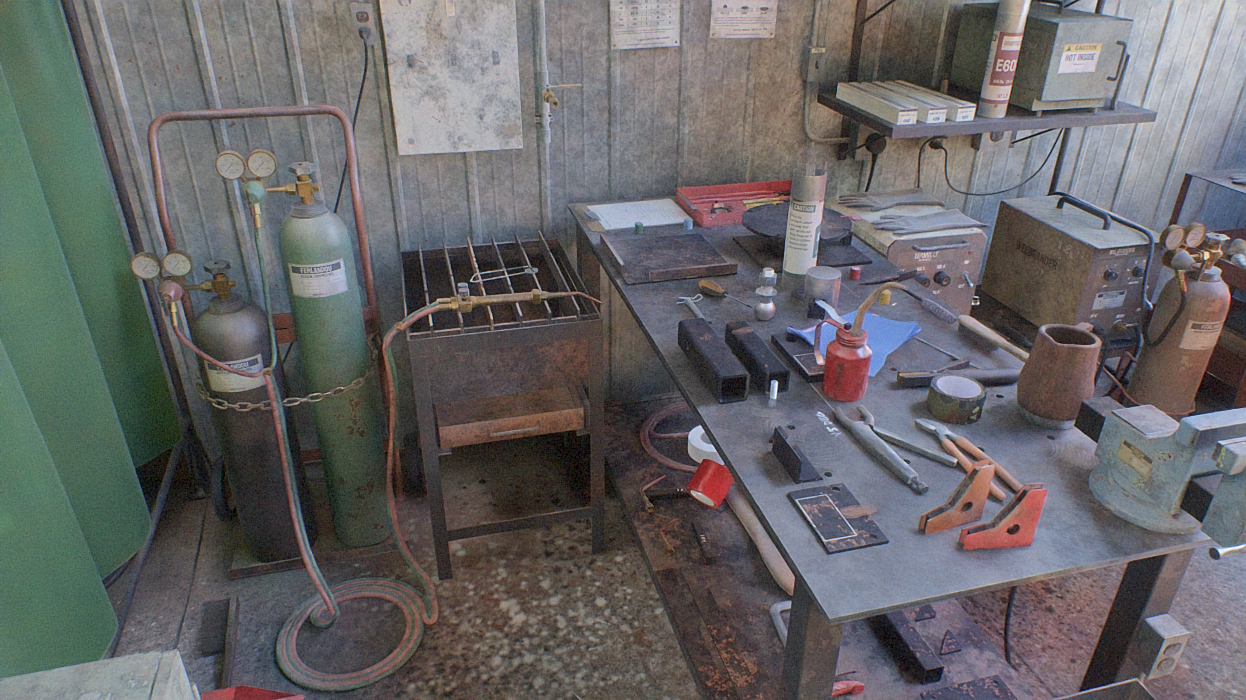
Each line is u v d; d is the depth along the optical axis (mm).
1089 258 2684
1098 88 2551
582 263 2693
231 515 2666
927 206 2771
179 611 2385
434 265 2662
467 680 2192
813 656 1332
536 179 2713
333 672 2208
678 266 2272
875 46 2812
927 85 2930
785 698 1424
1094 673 1665
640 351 3123
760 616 2130
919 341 1927
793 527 1358
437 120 2519
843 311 2059
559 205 2774
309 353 2286
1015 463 1520
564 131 2663
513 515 2767
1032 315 2963
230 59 2323
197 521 2720
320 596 2420
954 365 1789
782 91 2798
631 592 2473
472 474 2957
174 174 2421
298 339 2294
